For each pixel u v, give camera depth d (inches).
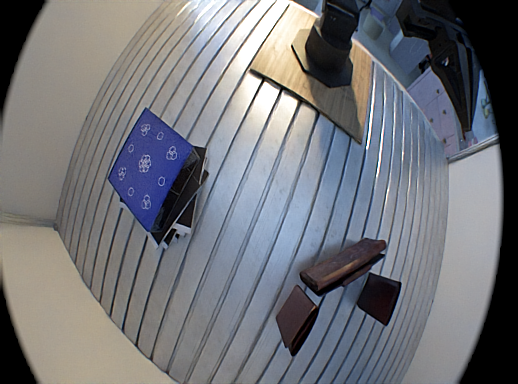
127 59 15.96
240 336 12.61
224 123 14.64
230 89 15.07
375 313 9.88
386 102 15.42
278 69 15.02
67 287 9.68
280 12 16.73
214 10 16.73
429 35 2.48
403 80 58.58
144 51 16.00
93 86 14.15
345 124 14.44
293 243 13.53
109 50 13.91
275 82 15.00
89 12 7.85
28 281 4.84
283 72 14.98
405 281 12.95
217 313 13.28
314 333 12.61
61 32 5.71
